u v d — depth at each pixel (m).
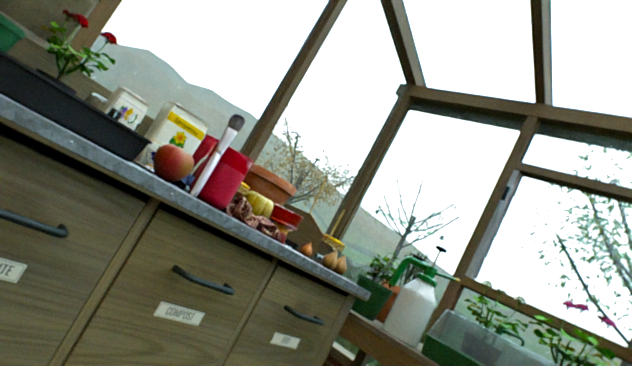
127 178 0.659
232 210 0.982
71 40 1.098
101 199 0.673
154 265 0.773
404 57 2.205
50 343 0.677
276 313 1.055
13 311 0.625
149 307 0.789
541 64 1.747
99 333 0.732
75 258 0.669
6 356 0.635
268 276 1.002
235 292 0.936
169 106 1.195
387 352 1.217
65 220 0.643
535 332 1.412
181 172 0.752
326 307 1.204
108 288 0.728
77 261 0.672
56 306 0.668
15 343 0.639
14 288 0.618
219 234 1.128
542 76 1.787
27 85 0.589
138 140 0.722
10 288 0.614
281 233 1.083
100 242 0.690
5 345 0.630
